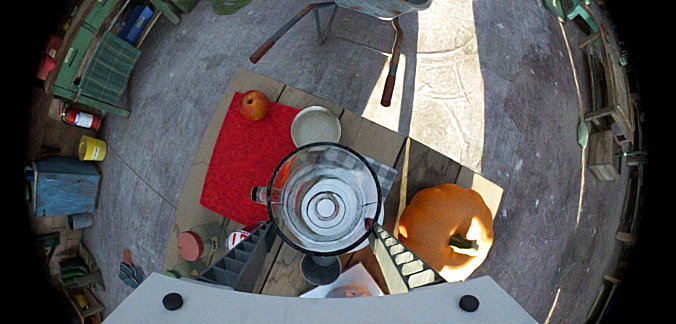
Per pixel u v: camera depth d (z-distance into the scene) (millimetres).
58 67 513
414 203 392
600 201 1116
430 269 89
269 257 461
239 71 502
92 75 800
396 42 815
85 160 1237
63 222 1010
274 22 1358
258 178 473
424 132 1251
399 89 1279
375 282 433
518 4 1321
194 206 477
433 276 86
